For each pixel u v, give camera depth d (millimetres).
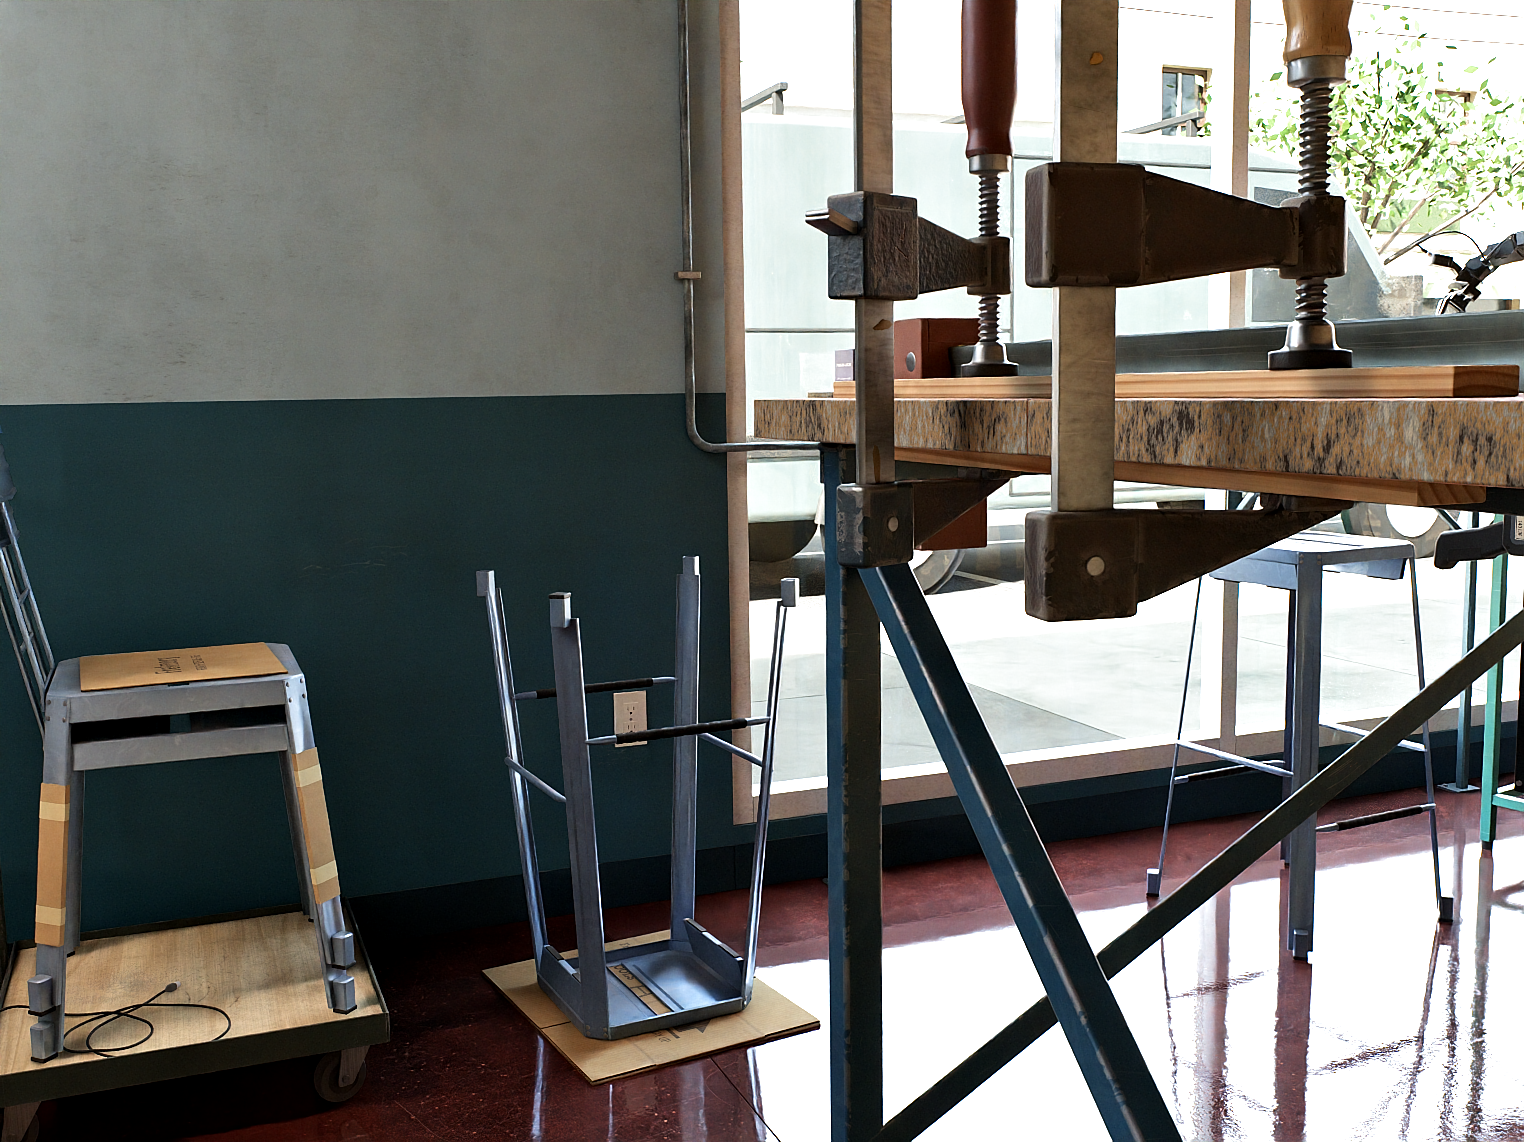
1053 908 783
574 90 2865
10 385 2552
